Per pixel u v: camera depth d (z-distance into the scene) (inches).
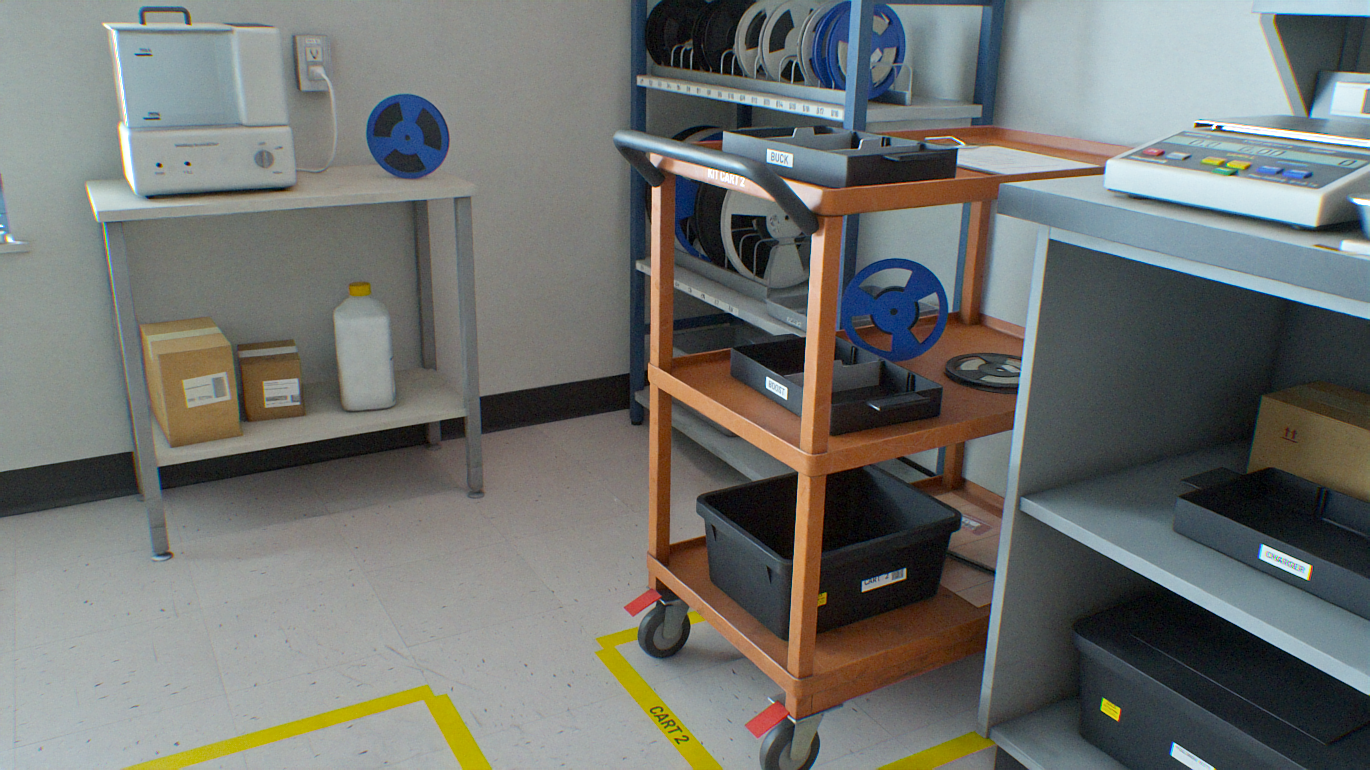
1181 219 46.60
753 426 62.60
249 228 100.36
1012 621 62.85
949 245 94.00
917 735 70.88
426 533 95.71
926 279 74.15
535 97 109.67
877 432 64.03
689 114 118.41
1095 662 61.60
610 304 120.54
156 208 82.18
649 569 76.79
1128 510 58.56
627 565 91.07
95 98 91.59
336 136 96.06
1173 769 58.52
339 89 100.59
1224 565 53.06
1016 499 59.92
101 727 70.10
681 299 124.72
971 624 69.21
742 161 53.73
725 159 54.80
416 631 81.18
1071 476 61.60
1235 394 66.83
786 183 53.60
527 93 109.16
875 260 102.85
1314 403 60.67
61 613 82.58
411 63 102.98
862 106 80.26
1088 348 59.14
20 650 77.94
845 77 85.77
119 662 76.80
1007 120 86.35
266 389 95.55
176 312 99.46
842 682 64.68
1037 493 60.35
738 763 67.98
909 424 65.31
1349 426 57.82
